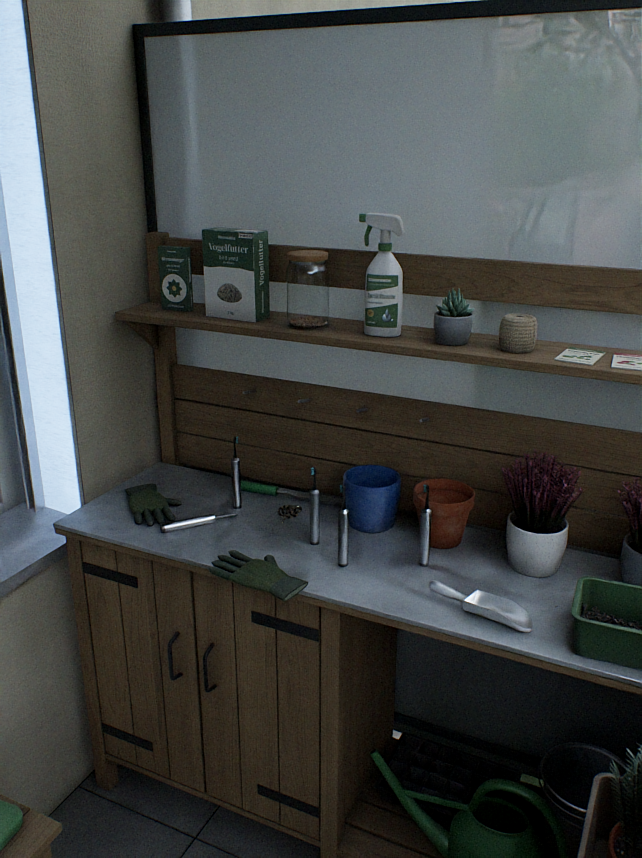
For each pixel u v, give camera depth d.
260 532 1.876
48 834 1.548
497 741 2.166
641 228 1.604
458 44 1.645
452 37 1.646
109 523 1.918
